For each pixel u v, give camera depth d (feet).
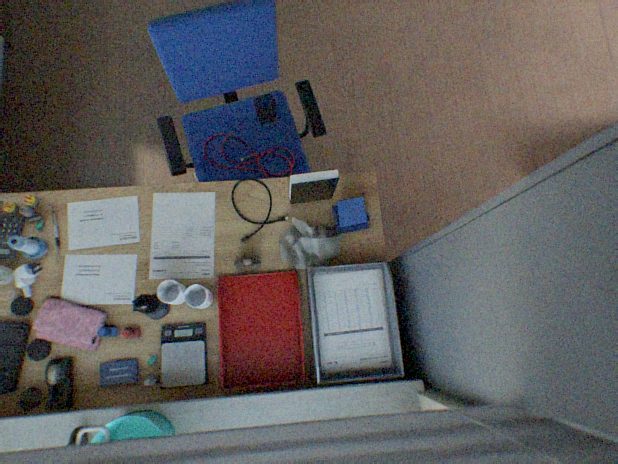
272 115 6.046
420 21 8.300
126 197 4.771
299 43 8.080
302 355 4.295
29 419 3.808
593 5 8.548
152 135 7.556
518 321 2.495
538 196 2.228
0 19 7.747
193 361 4.333
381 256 4.766
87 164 7.390
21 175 7.296
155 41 4.599
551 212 2.133
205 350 4.394
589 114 8.034
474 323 3.062
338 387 3.988
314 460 1.796
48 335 4.379
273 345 4.497
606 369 1.848
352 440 2.027
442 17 8.341
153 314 4.242
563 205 2.043
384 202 7.488
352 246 4.775
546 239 2.186
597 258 1.852
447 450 1.787
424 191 7.565
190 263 4.650
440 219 7.469
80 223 4.686
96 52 7.847
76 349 4.414
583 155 1.902
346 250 4.762
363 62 8.056
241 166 5.867
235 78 5.497
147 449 2.216
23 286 4.413
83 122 7.549
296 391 3.962
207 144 5.912
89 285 4.550
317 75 7.955
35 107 7.568
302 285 4.657
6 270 4.393
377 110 7.859
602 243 1.818
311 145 7.655
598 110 8.059
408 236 7.377
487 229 2.781
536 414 2.276
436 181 7.616
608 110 8.069
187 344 4.366
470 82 8.067
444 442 1.907
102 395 4.332
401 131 7.791
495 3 8.461
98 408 3.906
